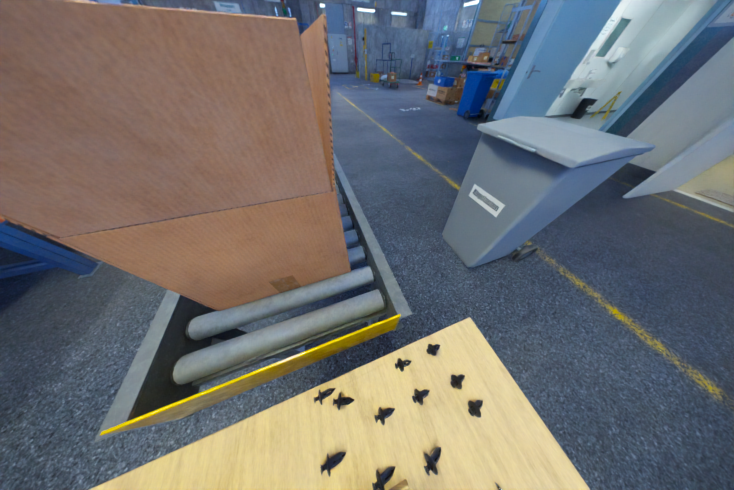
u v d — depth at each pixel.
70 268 1.138
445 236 1.480
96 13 0.093
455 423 0.239
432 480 0.206
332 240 0.312
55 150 0.125
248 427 0.231
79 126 0.120
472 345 0.304
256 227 0.237
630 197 2.066
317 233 0.286
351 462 0.214
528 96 2.893
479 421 0.241
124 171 0.147
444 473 0.210
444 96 5.632
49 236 0.164
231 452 0.217
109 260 0.200
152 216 0.182
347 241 0.507
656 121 2.230
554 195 0.765
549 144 0.683
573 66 2.713
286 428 0.232
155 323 0.306
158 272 0.235
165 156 0.149
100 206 0.160
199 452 0.216
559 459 0.220
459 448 0.224
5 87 0.100
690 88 1.990
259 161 0.177
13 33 0.090
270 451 0.218
